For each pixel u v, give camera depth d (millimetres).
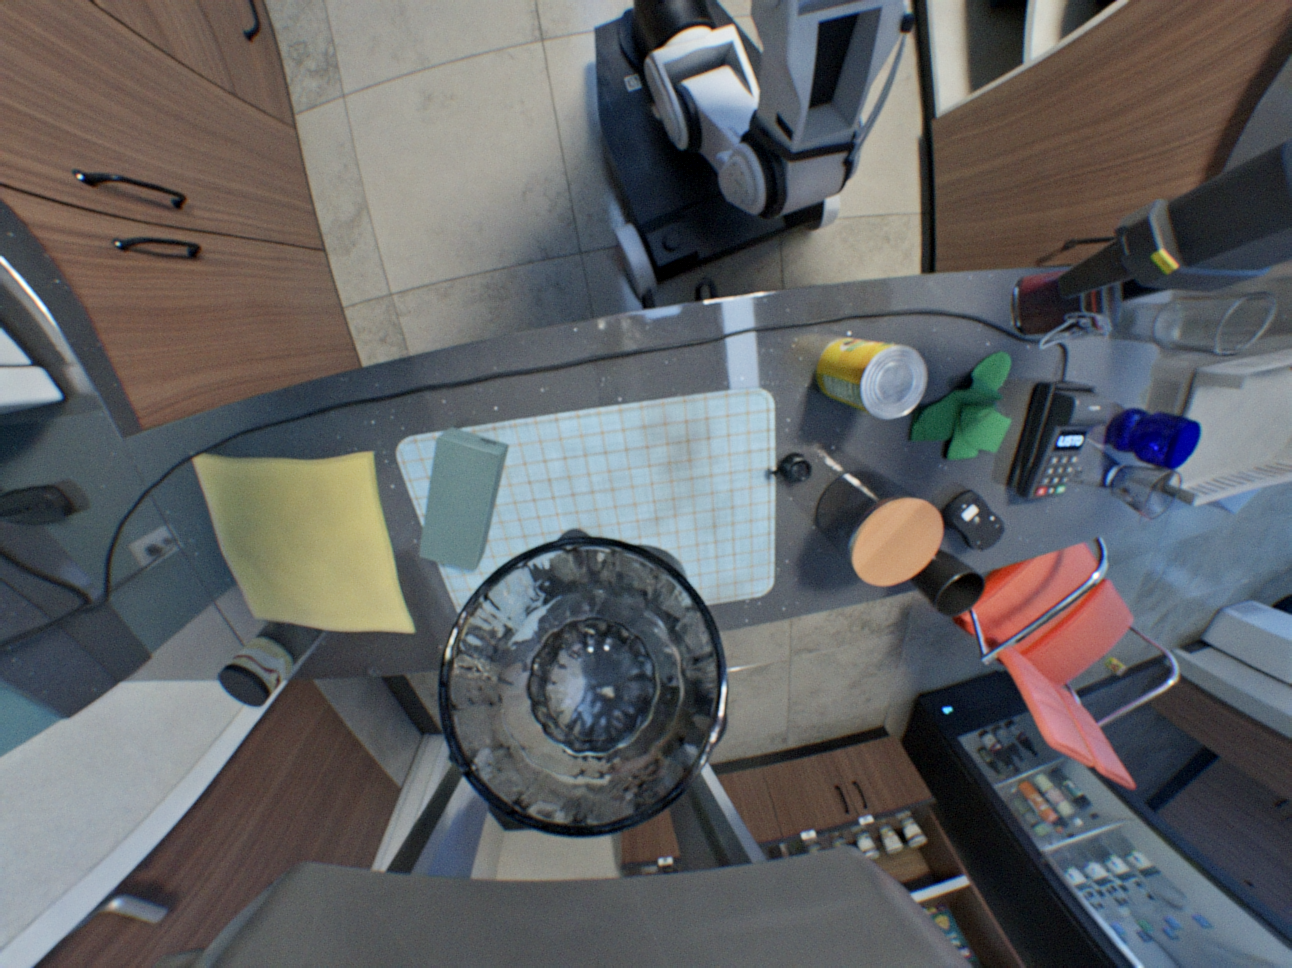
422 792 1558
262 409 442
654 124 856
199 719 771
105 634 568
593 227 1082
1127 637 2044
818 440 505
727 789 1856
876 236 1126
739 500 526
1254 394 521
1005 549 601
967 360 475
